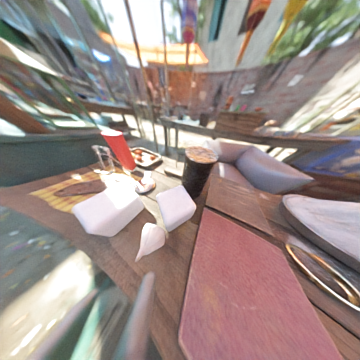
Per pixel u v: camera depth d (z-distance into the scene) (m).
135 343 0.063
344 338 0.188
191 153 0.217
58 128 0.407
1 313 0.614
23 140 0.333
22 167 0.356
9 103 0.317
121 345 0.063
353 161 1.008
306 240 0.274
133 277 0.182
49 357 0.069
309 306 0.187
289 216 0.285
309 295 0.206
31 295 0.633
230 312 0.162
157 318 0.160
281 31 1.070
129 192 0.226
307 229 0.257
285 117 4.061
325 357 0.164
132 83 5.978
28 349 0.552
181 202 0.218
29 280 0.667
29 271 0.690
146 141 2.618
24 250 0.757
